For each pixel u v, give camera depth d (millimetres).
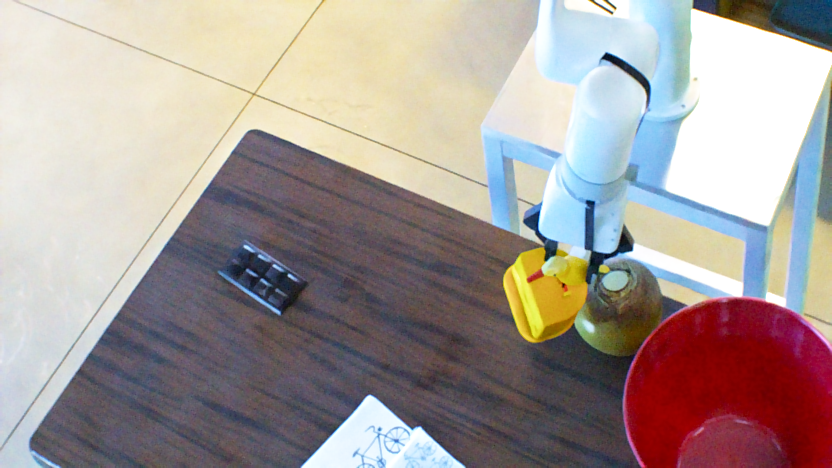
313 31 3438
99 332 2985
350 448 1824
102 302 3033
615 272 1817
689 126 2034
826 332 2716
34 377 2939
